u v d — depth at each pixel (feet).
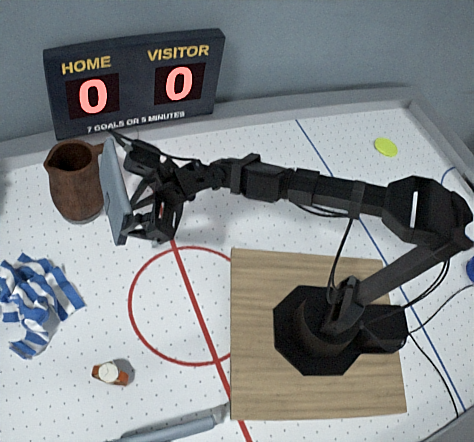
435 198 1.683
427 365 2.863
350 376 2.684
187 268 3.021
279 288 2.996
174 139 3.749
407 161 4.164
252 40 3.655
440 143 4.407
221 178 1.952
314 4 3.533
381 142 4.229
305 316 2.603
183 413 2.420
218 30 3.179
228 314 2.868
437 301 3.216
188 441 2.321
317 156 3.942
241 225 3.324
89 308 2.706
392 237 3.526
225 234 3.249
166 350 2.642
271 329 2.801
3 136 3.370
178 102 3.522
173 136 3.745
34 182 3.214
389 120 4.527
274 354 2.699
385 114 4.581
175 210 2.169
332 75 4.427
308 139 4.062
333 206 1.828
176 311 2.814
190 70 3.284
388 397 2.627
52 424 2.205
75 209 2.846
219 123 3.838
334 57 4.204
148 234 2.022
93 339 2.587
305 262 3.163
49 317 2.608
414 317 3.093
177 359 2.620
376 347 2.808
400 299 3.170
